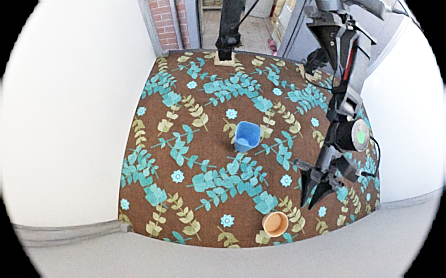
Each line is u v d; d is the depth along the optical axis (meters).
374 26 0.335
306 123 0.494
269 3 1.740
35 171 0.083
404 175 0.234
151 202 0.384
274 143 0.462
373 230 0.198
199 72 0.556
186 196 0.397
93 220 0.236
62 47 0.110
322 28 0.137
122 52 0.336
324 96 0.549
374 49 0.483
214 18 1.996
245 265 0.239
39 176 0.092
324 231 0.354
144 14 0.360
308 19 0.691
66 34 0.103
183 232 0.359
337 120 0.253
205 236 0.358
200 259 0.264
